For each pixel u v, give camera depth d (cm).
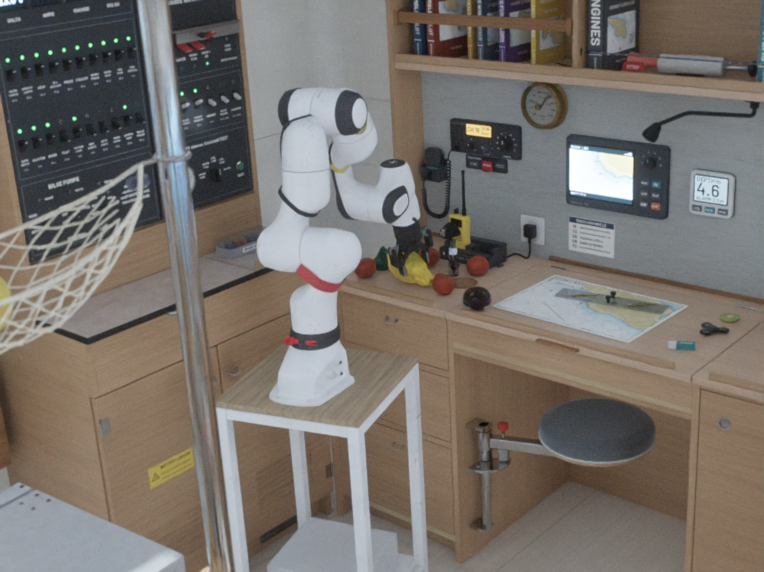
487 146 334.1
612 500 357.7
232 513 280.3
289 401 265.9
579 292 307.5
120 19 287.8
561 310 296.2
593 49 294.3
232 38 317.0
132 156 298.8
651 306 295.4
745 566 264.9
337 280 264.7
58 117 279.6
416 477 297.8
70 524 200.8
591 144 311.0
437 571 327.1
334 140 277.9
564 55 322.7
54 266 287.0
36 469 308.7
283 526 347.7
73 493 298.8
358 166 392.6
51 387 289.2
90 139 287.8
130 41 291.4
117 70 290.0
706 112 279.1
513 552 334.0
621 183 308.4
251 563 336.0
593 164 312.4
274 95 371.7
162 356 291.0
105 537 196.2
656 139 287.1
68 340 276.4
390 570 300.2
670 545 333.0
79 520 201.9
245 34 357.2
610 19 292.8
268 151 374.5
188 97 309.2
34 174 277.5
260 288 313.2
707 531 269.0
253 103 365.4
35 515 204.3
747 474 257.0
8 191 273.9
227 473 276.4
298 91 265.6
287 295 322.0
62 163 282.9
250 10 356.9
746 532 261.9
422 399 319.4
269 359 291.5
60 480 301.4
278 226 263.3
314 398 266.5
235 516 280.2
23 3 266.2
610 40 294.8
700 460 264.3
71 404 285.0
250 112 327.2
